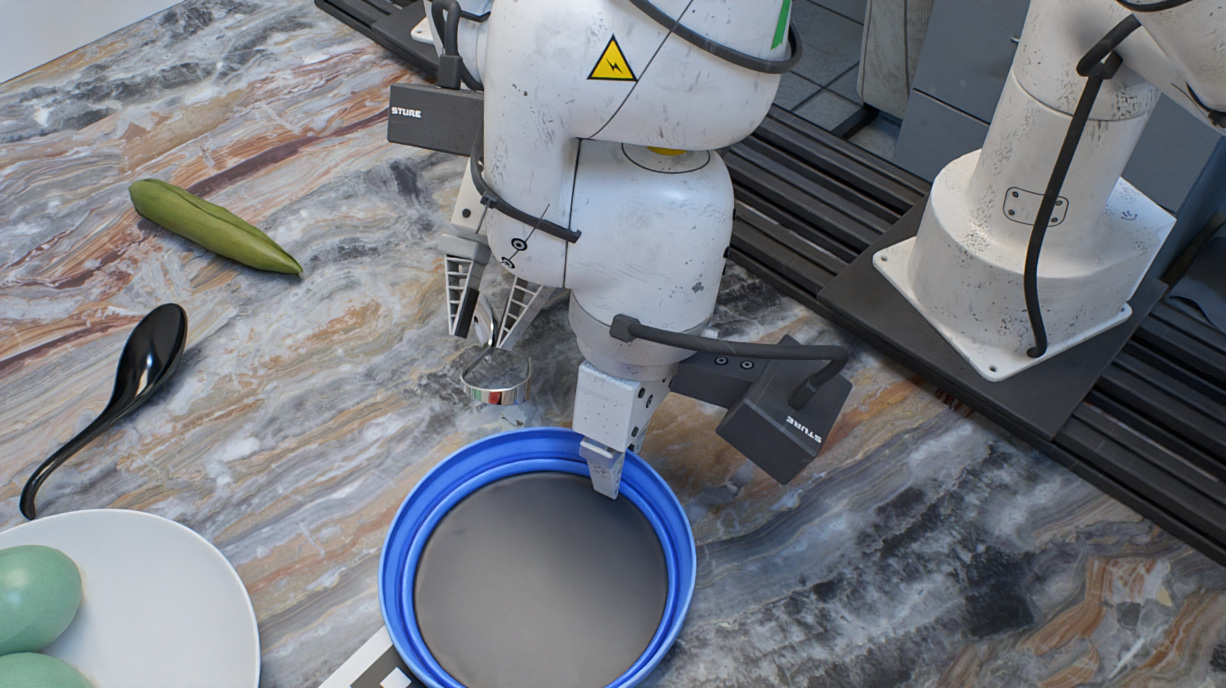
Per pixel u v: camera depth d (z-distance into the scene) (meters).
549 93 0.379
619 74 0.370
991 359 0.609
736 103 0.383
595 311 0.476
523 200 0.423
